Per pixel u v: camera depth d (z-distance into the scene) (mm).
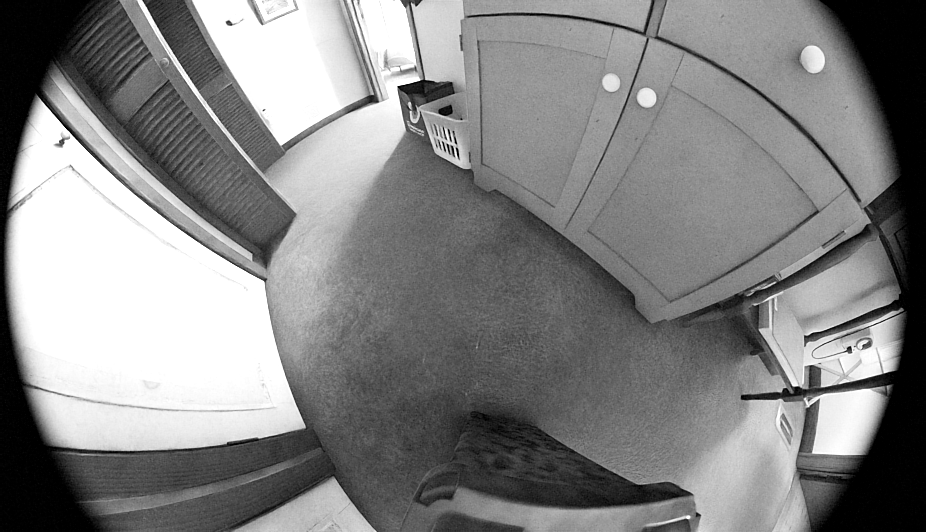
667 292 375
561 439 376
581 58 232
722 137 126
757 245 132
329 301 645
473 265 661
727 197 162
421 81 1007
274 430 311
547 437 306
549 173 504
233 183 554
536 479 126
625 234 415
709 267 244
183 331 223
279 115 1281
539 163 508
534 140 467
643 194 318
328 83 1403
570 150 404
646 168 280
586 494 78
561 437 379
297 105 1346
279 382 456
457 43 704
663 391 368
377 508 301
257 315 553
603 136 311
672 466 232
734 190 145
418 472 366
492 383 479
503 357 510
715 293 242
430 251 705
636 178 312
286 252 795
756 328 191
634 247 410
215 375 255
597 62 217
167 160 255
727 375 302
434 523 69
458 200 818
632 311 514
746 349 307
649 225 343
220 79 592
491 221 745
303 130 1563
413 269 676
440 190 861
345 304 634
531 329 539
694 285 294
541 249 664
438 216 784
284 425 352
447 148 887
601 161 352
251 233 728
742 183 127
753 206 121
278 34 738
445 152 928
